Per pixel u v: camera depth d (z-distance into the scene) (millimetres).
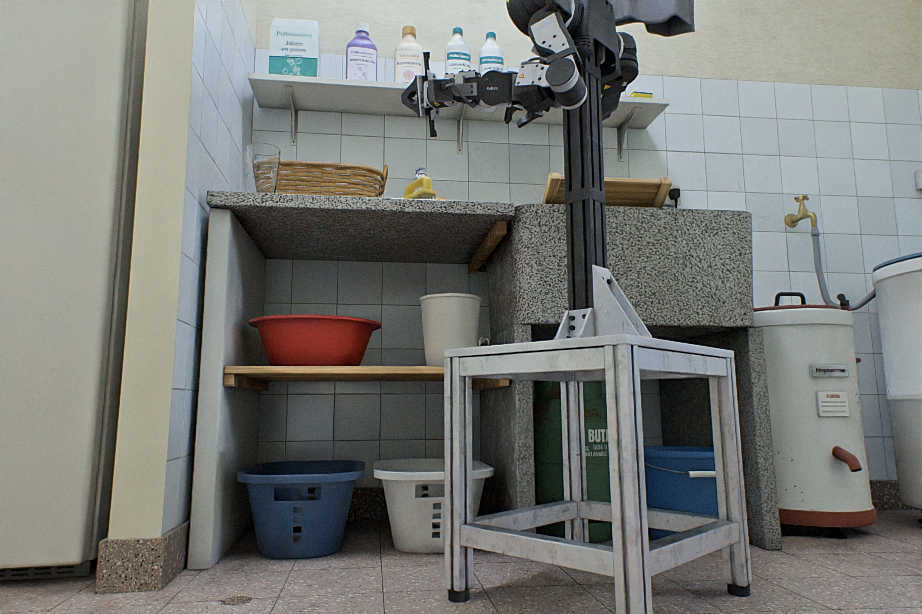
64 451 1360
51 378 1379
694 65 2440
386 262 2165
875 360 2346
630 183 1653
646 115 2257
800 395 1816
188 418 1478
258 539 1551
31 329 1389
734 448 1259
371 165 2212
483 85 1244
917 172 2475
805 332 1837
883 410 2320
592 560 997
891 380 2029
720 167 2388
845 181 2447
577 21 1318
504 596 1219
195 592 1263
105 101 1486
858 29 2559
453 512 1207
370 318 2128
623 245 1658
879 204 2450
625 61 1458
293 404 2053
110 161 1466
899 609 1163
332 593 1244
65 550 1332
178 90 1451
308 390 2066
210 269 1536
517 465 1562
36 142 1452
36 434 1359
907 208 2463
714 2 2494
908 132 2516
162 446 1330
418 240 1870
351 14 2288
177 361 1387
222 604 1184
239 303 1688
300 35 2108
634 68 1469
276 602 1193
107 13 1519
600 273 1283
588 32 1309
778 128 2445
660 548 1005
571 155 1344
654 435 2194
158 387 1347
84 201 1445
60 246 1423
